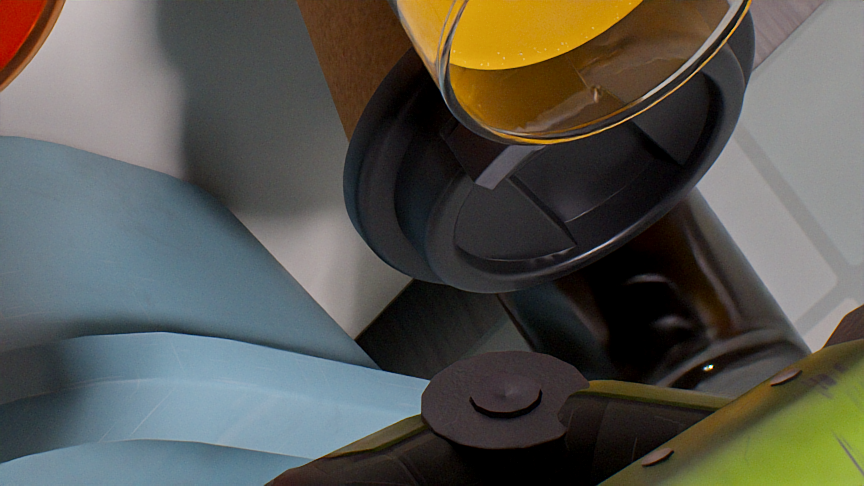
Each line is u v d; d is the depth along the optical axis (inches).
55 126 18.50
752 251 20.65
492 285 15.20
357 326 23.27
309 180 20.76
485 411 5.78
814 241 20.13
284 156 20.28
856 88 20.22
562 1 12.62
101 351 13.99
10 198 17.04
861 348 4.44
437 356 23.59
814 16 20.82
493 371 5.99
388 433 5.82
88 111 18.53
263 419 14.93
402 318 24.18
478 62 12.70
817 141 20.40
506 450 5.61
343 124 15.27
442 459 5.65
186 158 19.65
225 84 19.06
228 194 20.36
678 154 15.26
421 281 24.10
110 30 17.85
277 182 20.55
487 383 5.90
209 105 19.19
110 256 16.80
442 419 5.78
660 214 15.62
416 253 15.19
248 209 20.69
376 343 24.40
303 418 15.16
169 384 14.07
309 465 5.76
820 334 19.80
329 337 18.13
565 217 15.77
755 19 21.40
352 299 22.79
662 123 14.84
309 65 19.36
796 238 20.29
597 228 15.71
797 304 20.08
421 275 15.47
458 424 5.75
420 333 23.89
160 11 17.93
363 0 14.73
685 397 5.73
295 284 19.09
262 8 18.47
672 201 15.53
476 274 14.93
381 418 15.66
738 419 4.35
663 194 15.51
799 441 4.16
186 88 18.86
